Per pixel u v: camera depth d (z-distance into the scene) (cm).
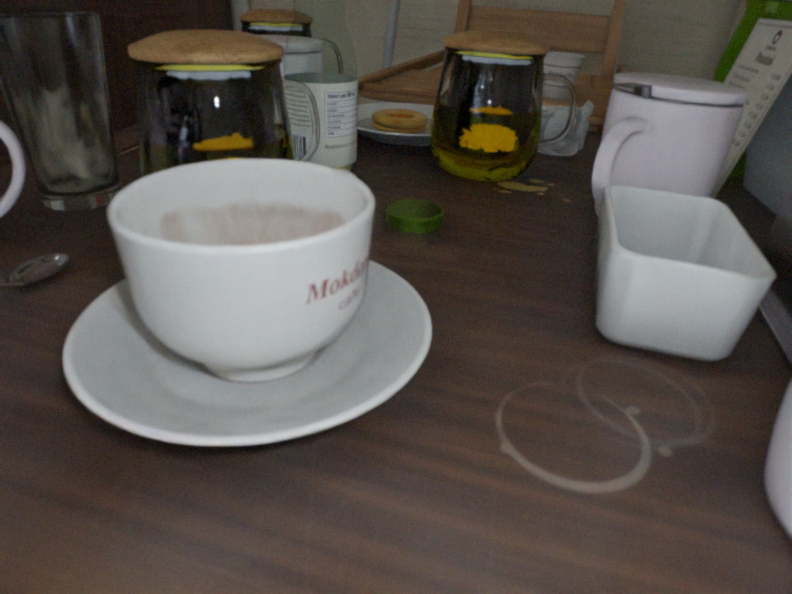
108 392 18.8
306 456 19.0
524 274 32.2
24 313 25.9
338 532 16.4
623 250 23.7
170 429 17.1
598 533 16.8
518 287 30.7
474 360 24.5
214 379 21.3
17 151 30.0
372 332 24.2
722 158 35.0
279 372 21.7
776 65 39.0
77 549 15.3
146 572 14.9
